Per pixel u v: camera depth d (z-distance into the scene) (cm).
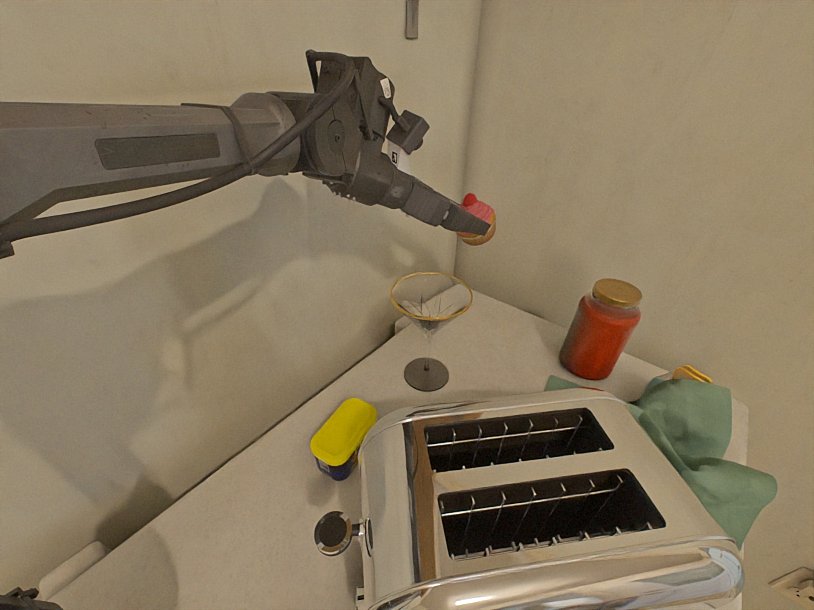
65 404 36.0
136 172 16.4
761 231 51.1
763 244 51.6
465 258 89.3
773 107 45.0
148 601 34.2
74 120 14.1
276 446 47.7
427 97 59.5
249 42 35.9
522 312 72.8
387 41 48.8
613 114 56.0
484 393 55.4
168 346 41.9
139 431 43.4
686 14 46.1
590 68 55.2
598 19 51.9
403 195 38.8
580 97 57.8
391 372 58.9
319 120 25.0
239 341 49.6
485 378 57.9
